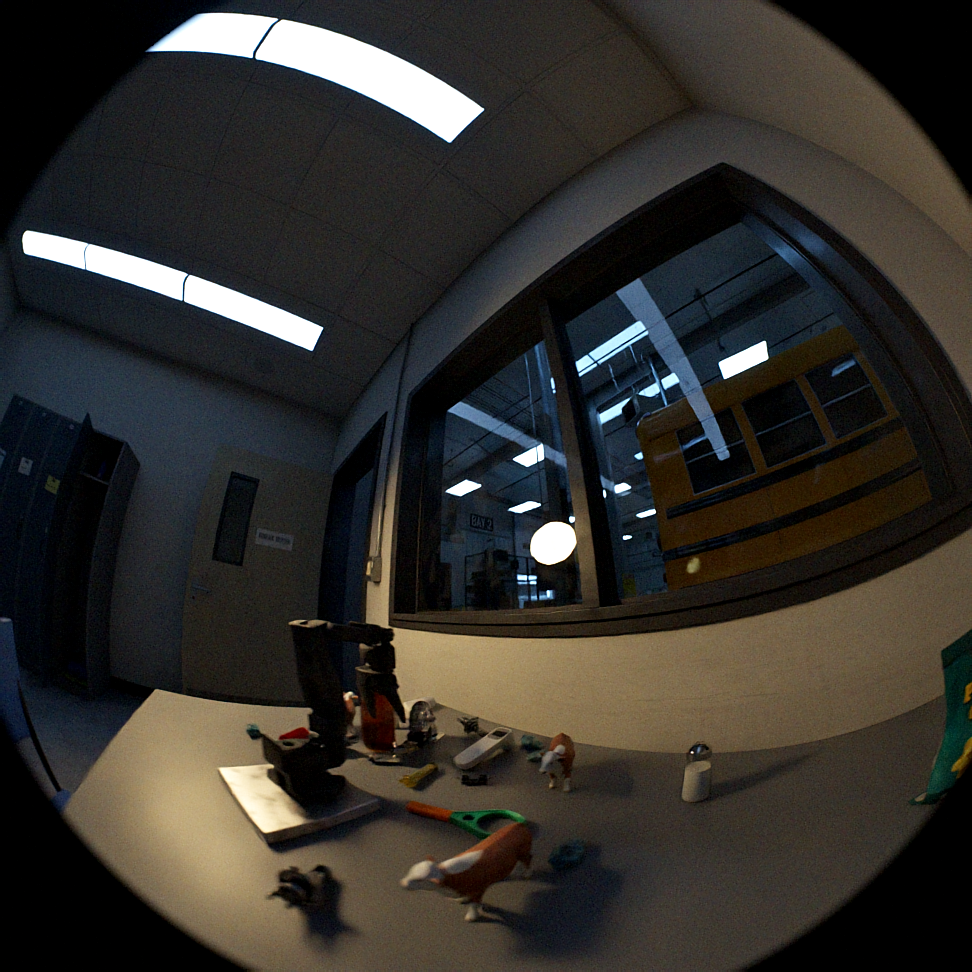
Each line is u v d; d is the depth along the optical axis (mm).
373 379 2427
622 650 499
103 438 1016
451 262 1607
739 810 138
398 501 1330
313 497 2303
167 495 1597
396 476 1449
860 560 233
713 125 486
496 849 133
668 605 446
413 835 191
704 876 69
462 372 1419
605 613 526
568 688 548
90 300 762
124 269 773
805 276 457
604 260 885
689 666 400
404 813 235
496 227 1404
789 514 1722
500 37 379
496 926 62
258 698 1434
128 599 1108
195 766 167
